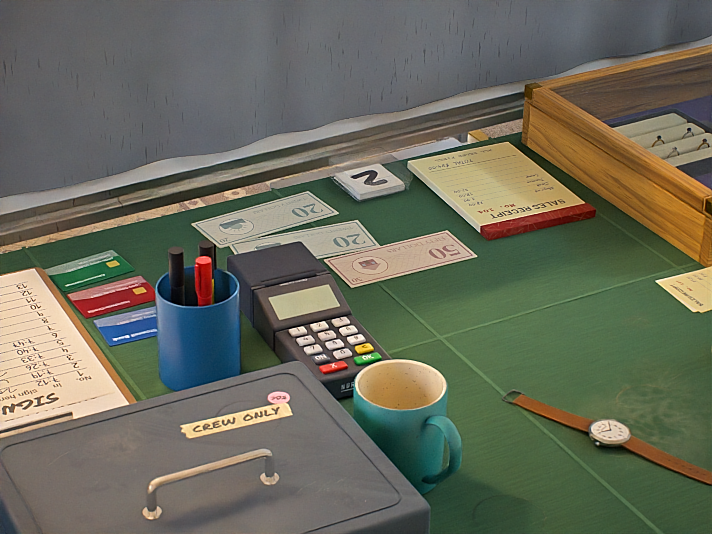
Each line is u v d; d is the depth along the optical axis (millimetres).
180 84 1960
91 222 1998
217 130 2002
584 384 1633
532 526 1441
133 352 1668
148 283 1785
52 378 1616
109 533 1278
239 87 1992
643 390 1626
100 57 1883
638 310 1757
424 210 1944
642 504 1470
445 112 2210
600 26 2268
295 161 2120
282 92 2042
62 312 1722
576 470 1512
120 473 1344
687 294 1784
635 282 1808
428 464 1458
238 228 1894
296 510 1307
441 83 2153
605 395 1618
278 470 1352
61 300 1745
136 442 1381
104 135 1930
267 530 1285
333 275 1809
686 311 1757
